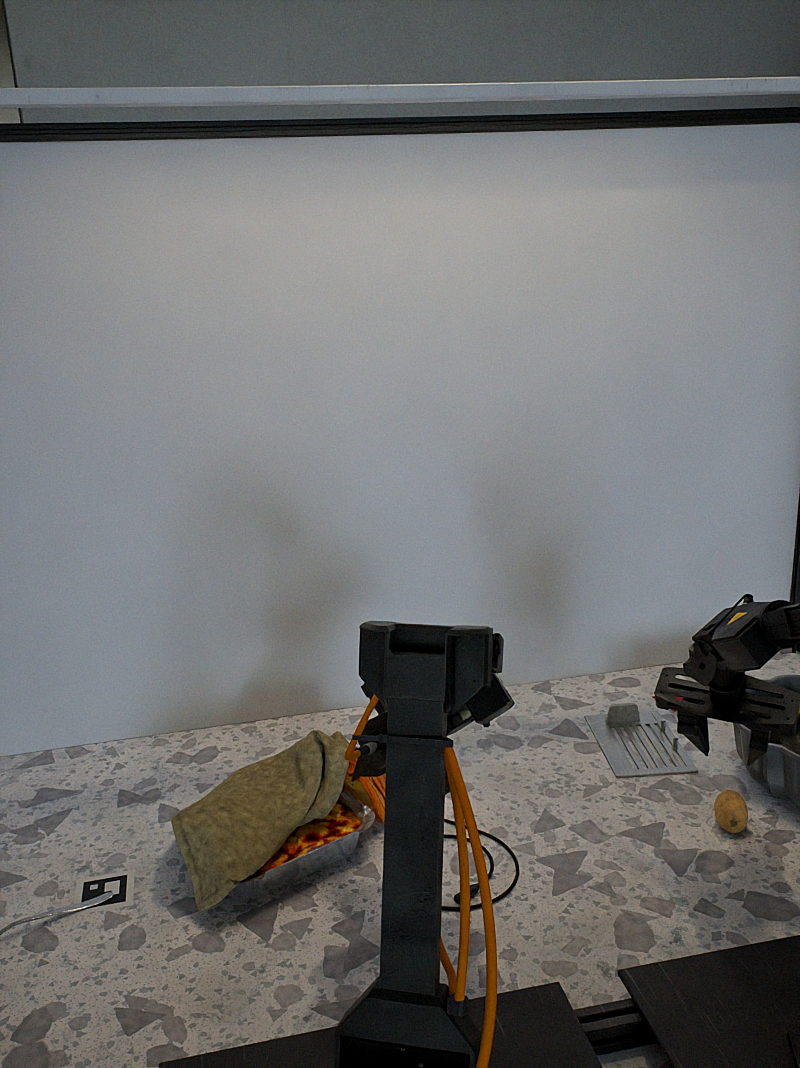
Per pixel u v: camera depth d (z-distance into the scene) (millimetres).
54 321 1321
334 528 1490
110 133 1253
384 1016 691
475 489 1521
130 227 1308
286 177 1332
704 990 937
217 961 1049
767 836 1220
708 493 1611
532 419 1508
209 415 1401
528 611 1602
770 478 1627
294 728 1526
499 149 1381
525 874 1166
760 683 1087
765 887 1129
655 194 1448
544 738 1466
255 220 1339
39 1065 931
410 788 695
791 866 1163
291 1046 892
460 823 676
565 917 1093
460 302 1432
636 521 1597
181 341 1363
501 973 1016
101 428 1374
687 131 1431
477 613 1583
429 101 1162
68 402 1355
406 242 1390
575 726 1497
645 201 1448
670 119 1405
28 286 1302
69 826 1299
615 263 1465
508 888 1136
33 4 1921
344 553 1505
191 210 1318
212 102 1092
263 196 1332
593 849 1207
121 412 1374
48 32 1940
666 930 1068
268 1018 972
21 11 1920
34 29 1933
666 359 1527
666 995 933
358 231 1372
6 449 1355
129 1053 939
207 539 1452
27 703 1466
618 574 1618
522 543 1565
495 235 1414
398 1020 689
